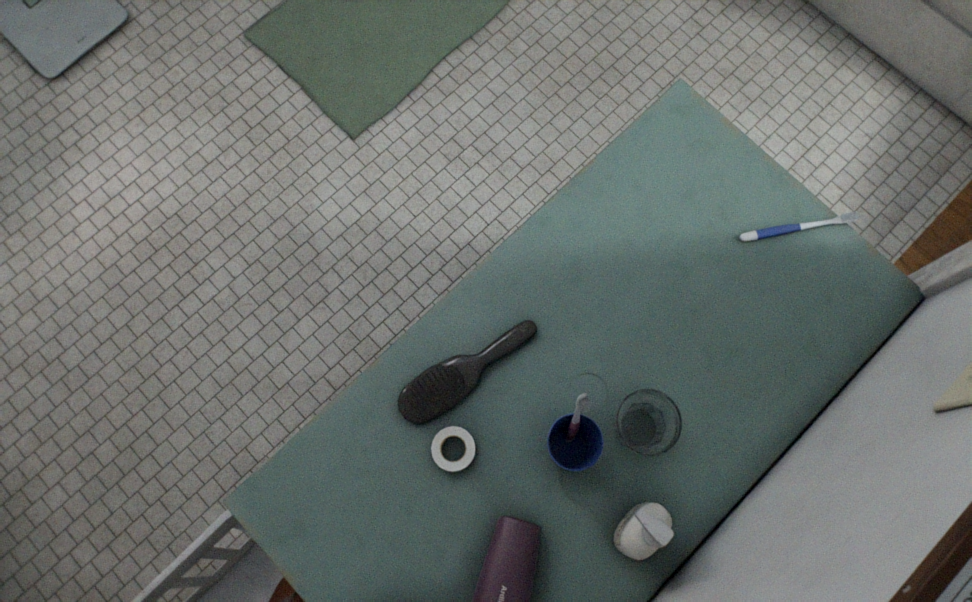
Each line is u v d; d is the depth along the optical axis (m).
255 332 1.927
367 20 2.159
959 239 1.999
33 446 1.851
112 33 2.152
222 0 2.181
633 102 2.101
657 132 1.171
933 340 0.913
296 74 2.108
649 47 2.146
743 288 1.107
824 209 1.139
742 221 1.134
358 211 2.014
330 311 1.942
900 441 0.734
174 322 1.933
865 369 1.066
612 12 2.175
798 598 0.635
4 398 1.881
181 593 1.765
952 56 1.958
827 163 2.055
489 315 1.095
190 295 1.952
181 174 2.040
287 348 1.917
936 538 0.529
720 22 2.168
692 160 1.159
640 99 2.103
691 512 1.024
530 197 2.026
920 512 0.580
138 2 2.178
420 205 2.019
